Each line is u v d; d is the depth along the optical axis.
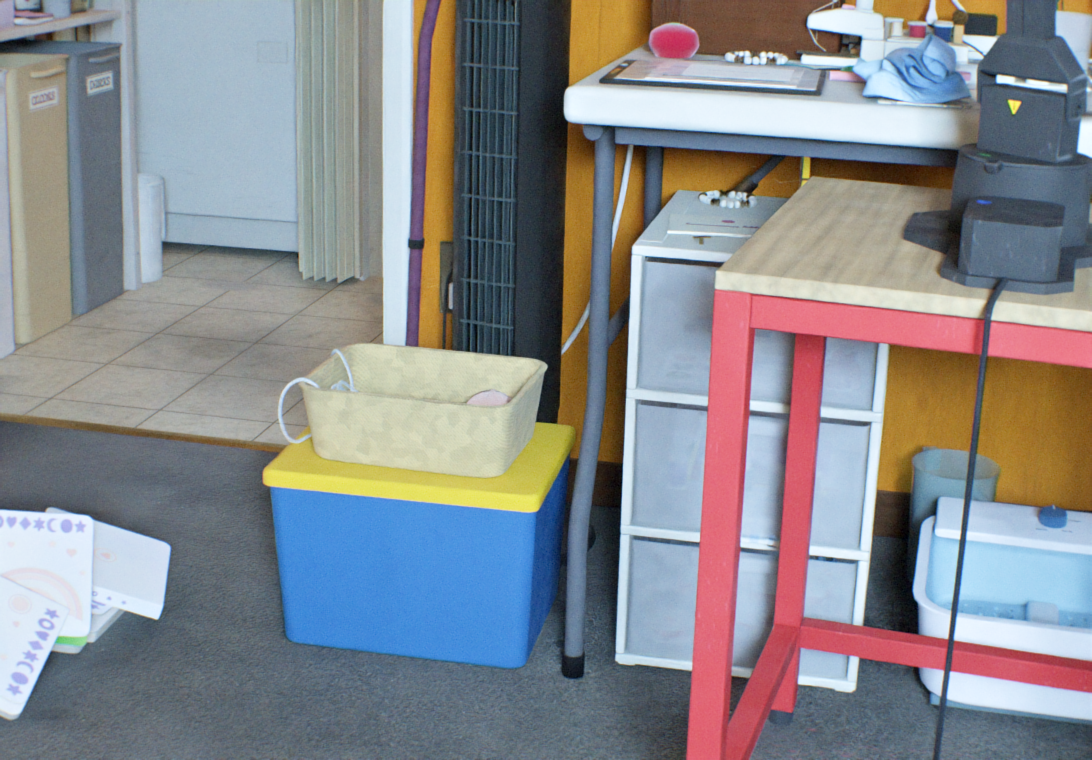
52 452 2.743
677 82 1.798
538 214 2.241
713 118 1.759
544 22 2.164
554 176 2.267
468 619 2.042
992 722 1.958
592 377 2.014
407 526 2.012
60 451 2.748
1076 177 1.418
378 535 2.025
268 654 2.076
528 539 1.994
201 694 1.969
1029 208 1.364
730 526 1.403
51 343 3.349
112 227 3.640
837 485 2.142
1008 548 2.196
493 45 2.181
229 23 3.929
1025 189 1.412
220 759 1.827
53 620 1.957
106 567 2.138
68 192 3.424
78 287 3.539
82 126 3.447
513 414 1.999
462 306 2.309
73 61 3.380
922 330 1.303
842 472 2.189
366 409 2.011
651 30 2.131
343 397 2.012
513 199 2.228
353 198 3.832
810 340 1.791
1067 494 2.427
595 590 2.293
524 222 2.235
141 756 1.825
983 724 1.953
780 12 2.089
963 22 2.136
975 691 1.940
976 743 1.909
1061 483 2.425
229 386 3.113
